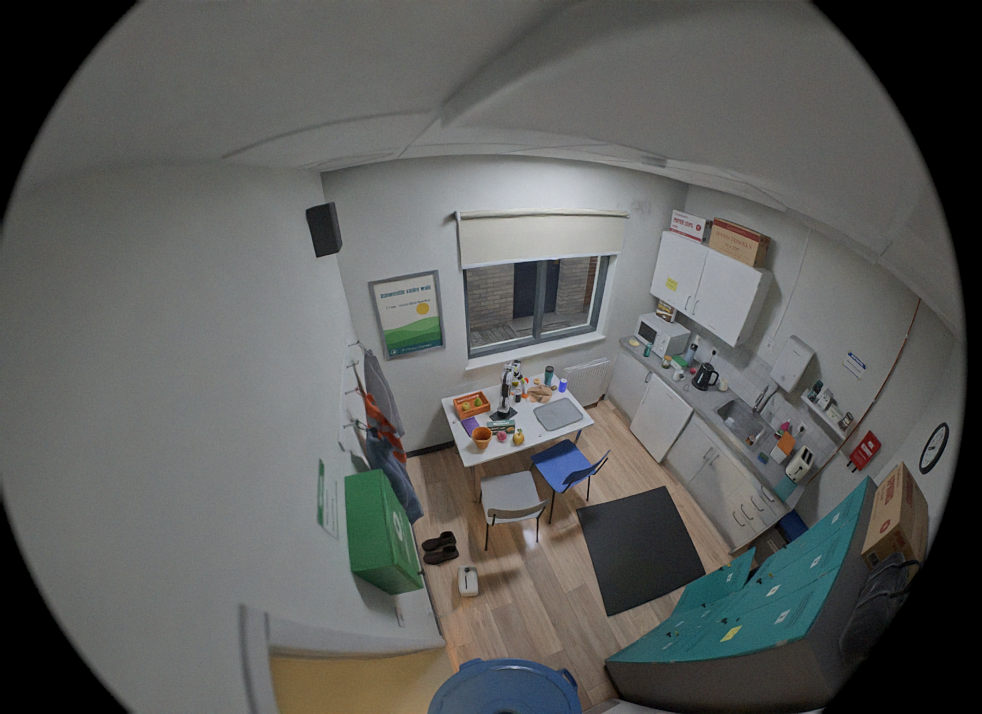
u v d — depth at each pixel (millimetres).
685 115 172
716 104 116
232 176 390
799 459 1170
